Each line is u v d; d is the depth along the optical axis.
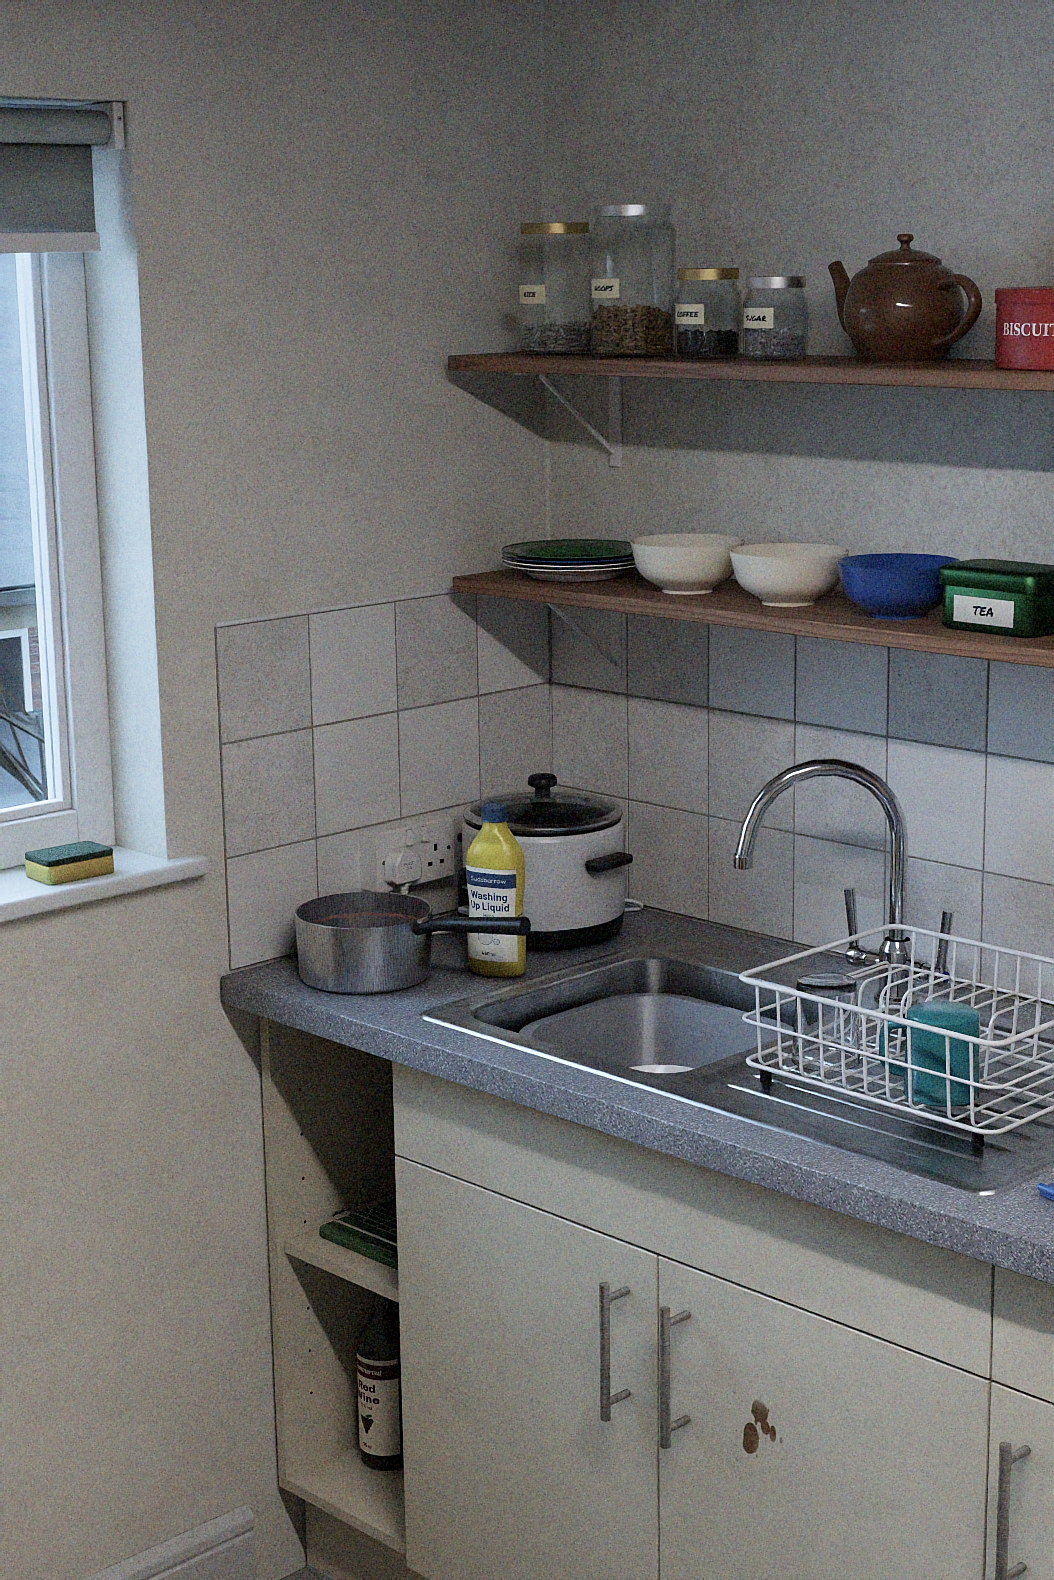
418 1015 2.993
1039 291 2.595
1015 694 2.947
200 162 2.966
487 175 3.301
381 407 3.229
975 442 2.934
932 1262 2.432
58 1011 3.004
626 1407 2.798
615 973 3.187
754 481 3.194
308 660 3.199
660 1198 2.700
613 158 3.277
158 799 3.079
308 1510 3.413
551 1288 2.858
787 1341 2.595
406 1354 3.082
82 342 3.015
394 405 3.244
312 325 3.126
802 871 3.240
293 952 3.256
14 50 2.763
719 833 3.337
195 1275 3.224
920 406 2.983
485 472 3.381
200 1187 3.207
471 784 3.445
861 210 2.998
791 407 3.128
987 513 2.938
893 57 2.926
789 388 3.125
